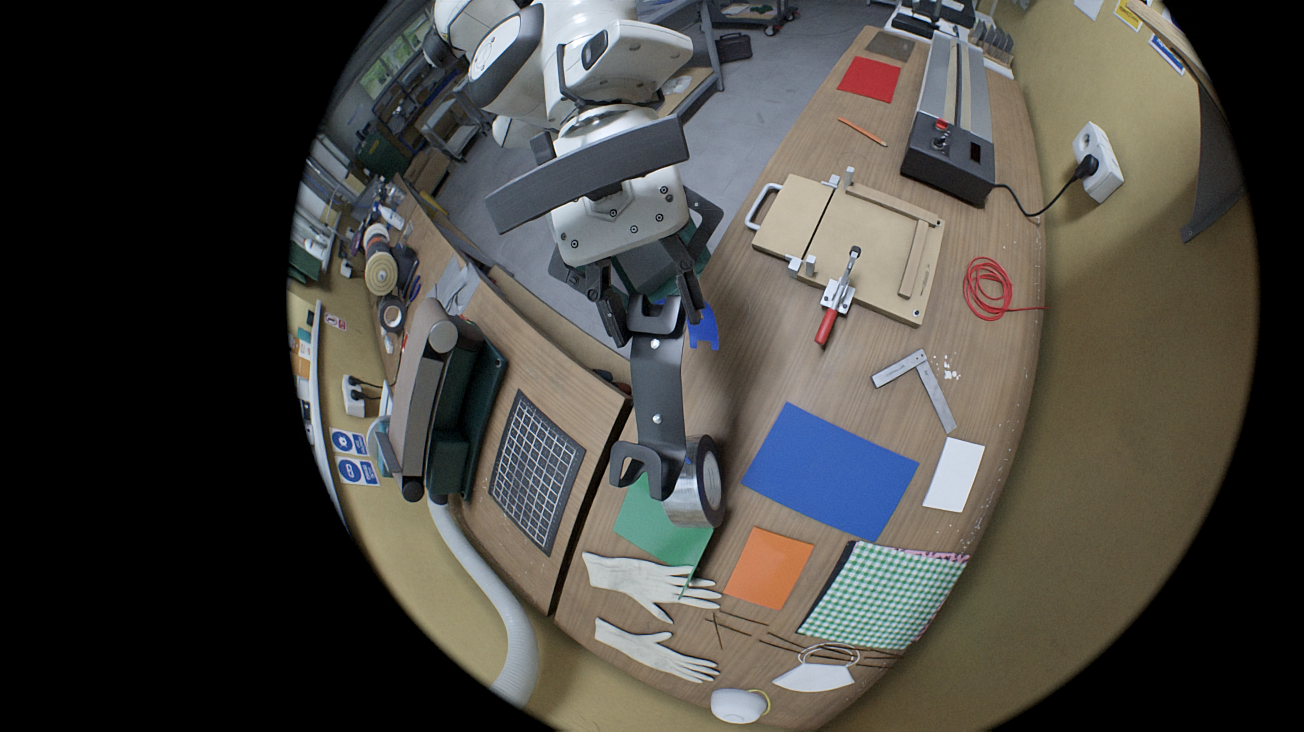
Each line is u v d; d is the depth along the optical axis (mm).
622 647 275
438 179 2068
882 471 408
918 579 329
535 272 1602
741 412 456
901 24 885
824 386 463
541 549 359
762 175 606
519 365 499
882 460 414
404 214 814
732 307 515
